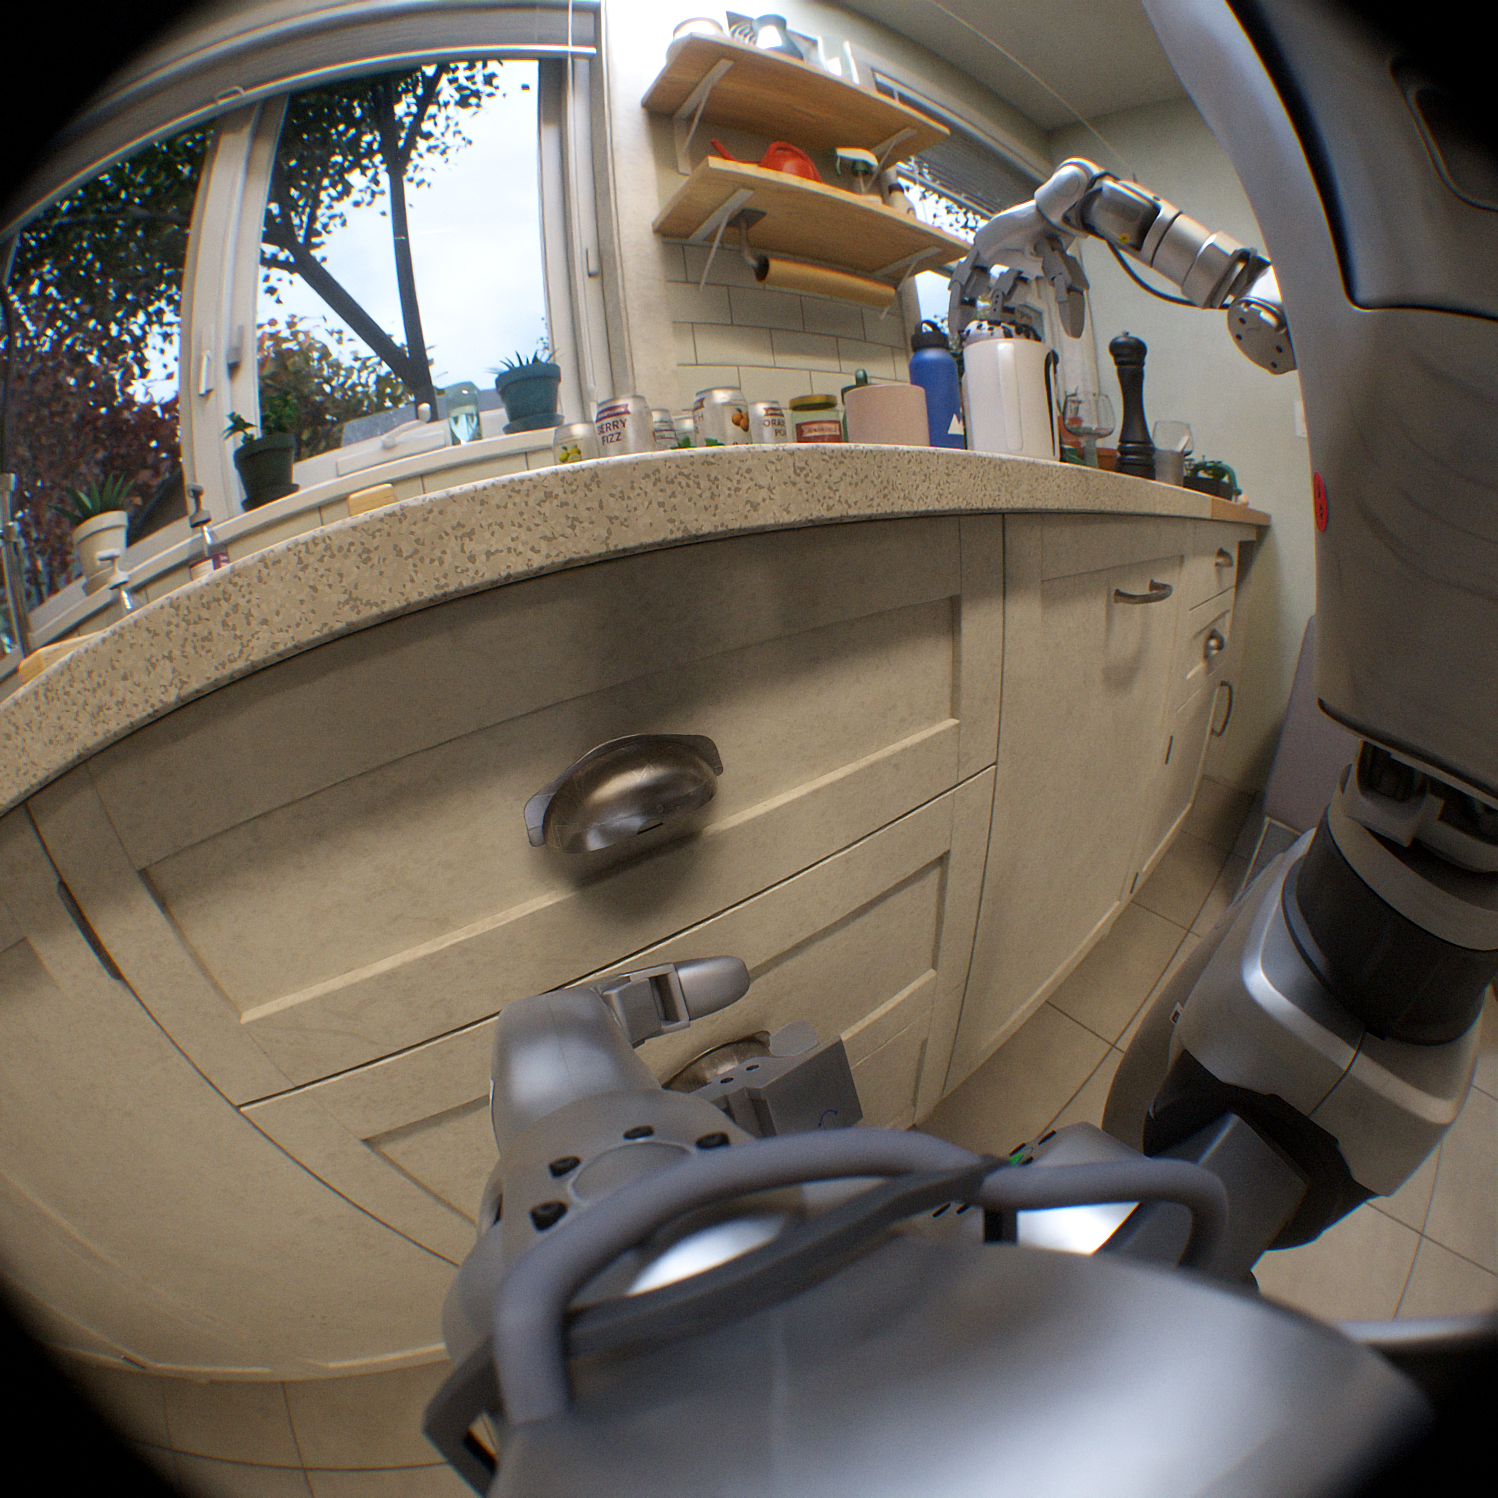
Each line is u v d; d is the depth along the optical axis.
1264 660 1.222
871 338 0.866
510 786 0.220
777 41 0.356
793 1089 0.117
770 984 0.361
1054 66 0.526
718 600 0.242
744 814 0.295
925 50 0.579
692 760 0.243
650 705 0.248
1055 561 0.393
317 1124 0.184
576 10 0.272
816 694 0.302
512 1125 0.079
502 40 0.259
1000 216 0.279
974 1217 0.116
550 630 0.203
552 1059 0.096
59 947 0.079
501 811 0.221
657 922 0.279
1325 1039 0.075
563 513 0.166
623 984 0.175
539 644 0.203
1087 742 0.550
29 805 0.068
